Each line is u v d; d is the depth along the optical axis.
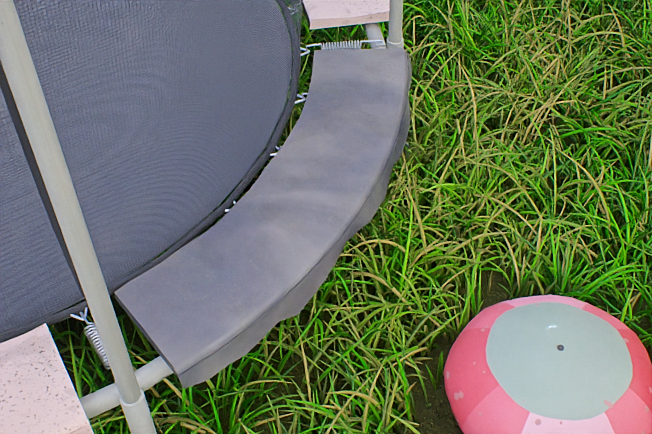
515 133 1.552
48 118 0.687
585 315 1.187
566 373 1.110
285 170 1.193
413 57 1.754
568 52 1.834
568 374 1.109
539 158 1.518
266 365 1.228
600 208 1.485
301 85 1.757
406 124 1.290
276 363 1.337
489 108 1.667
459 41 1.814
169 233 1.106
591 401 1.091
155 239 1.092
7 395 0.956
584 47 1.785
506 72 1.678
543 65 1.717
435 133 1.579
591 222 1.395
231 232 1.118
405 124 1.285
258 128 1.308
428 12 1.886
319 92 1.315
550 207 1.531
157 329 1.012
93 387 1.320
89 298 0.835
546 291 1.381
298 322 1.390
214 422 1.234
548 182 1.589
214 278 1.065
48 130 0.691
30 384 0.965
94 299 0.835
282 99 1.255
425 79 1.755
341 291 1.357
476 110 1.637
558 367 1.115
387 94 1.302
